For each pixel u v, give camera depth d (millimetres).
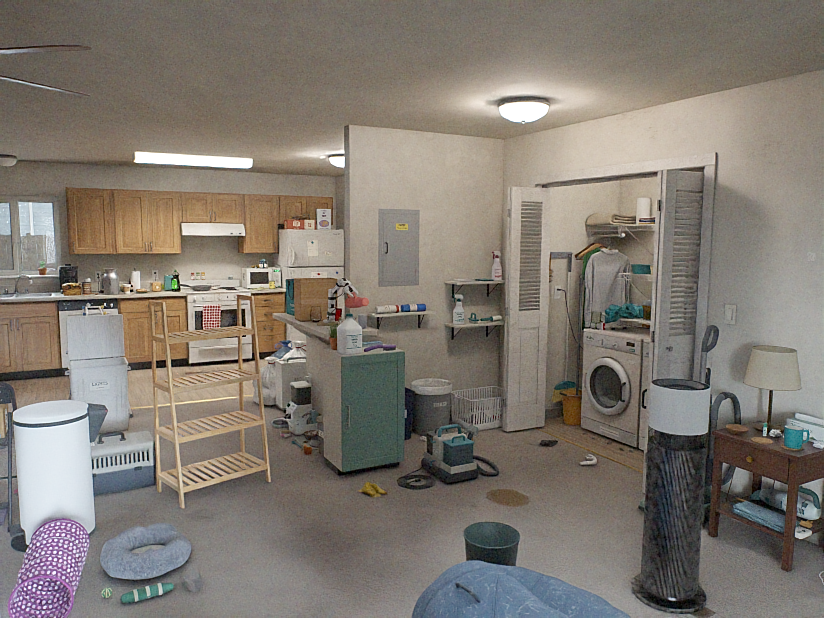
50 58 3071
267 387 5969
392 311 5082
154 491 3953
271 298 8149
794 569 3052
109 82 3551
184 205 7798
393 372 4276
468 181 5403
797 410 3373
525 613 1974
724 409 3759
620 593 2843
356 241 4974
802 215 3301
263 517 3598
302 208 8506
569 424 5424
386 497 3889
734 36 2681
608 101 3977
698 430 2639
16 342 6864
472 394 5584
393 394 4293
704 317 3831
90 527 3359
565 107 4170
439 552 3210
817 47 2819
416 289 5271
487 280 5374
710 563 3109
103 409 3384
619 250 5802
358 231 4974
